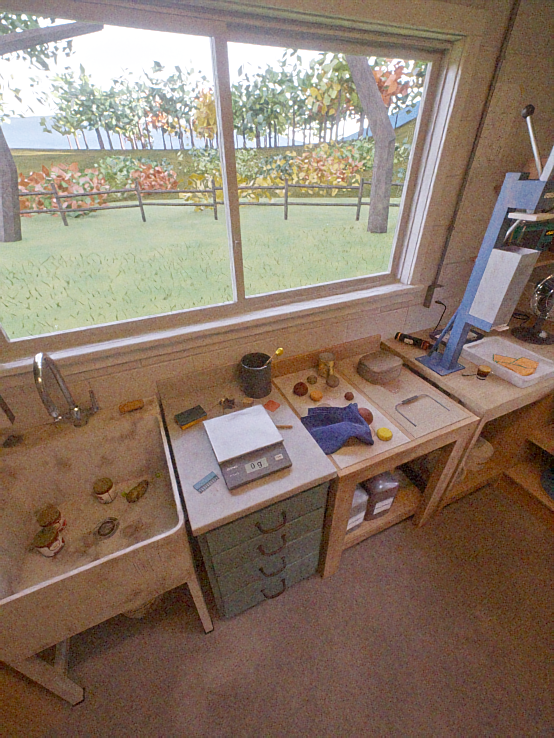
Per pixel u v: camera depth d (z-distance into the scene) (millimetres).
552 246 1761
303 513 1134
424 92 1276
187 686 1245
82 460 1231
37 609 805
